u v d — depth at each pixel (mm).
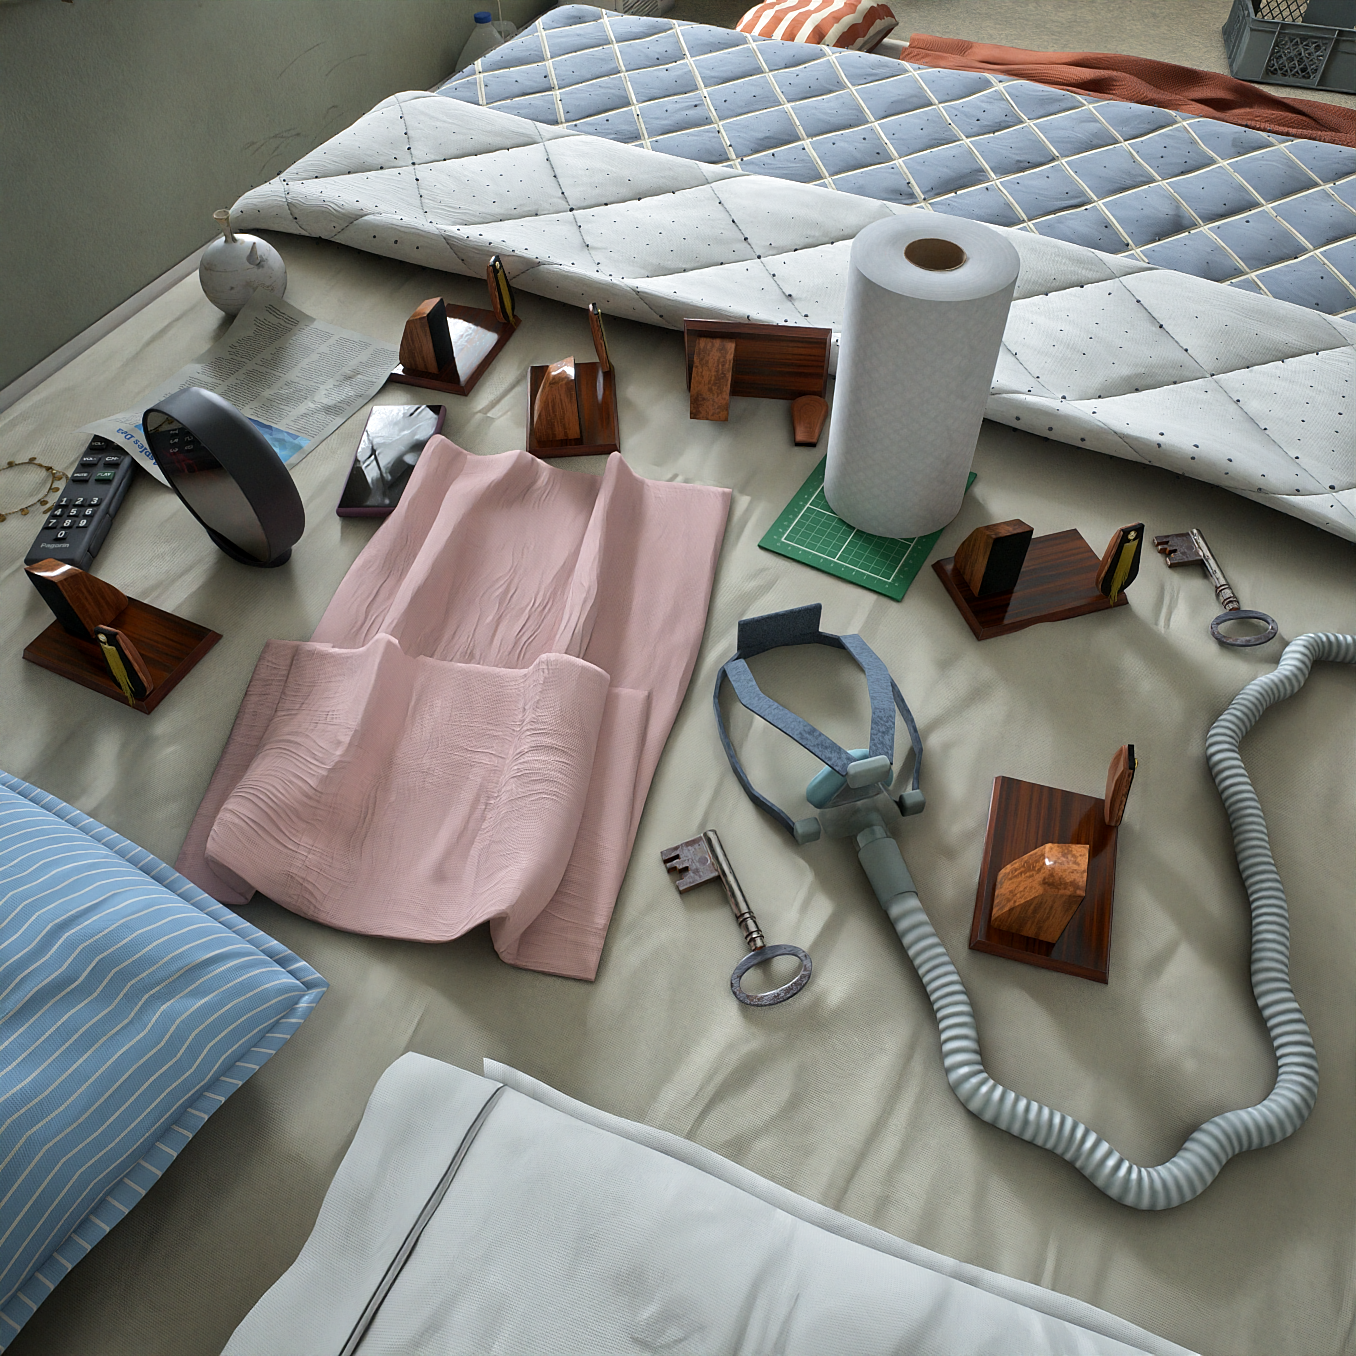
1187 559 894
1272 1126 591
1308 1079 606
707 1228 481
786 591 887
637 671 830
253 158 2344
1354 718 796
